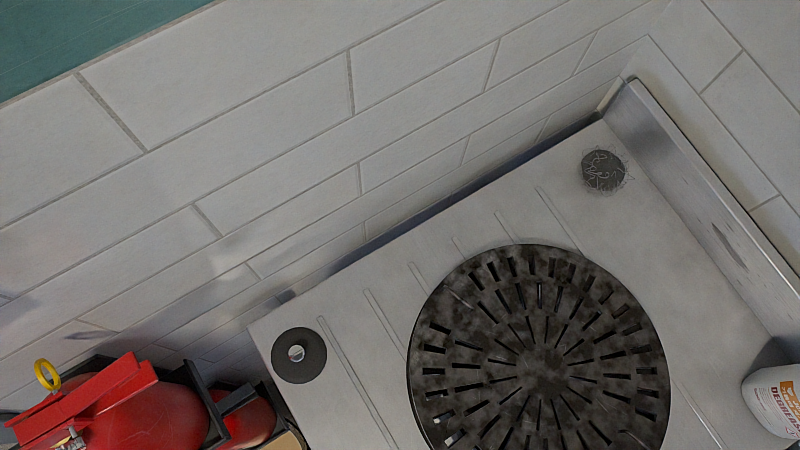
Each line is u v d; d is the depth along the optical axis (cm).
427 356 75.2
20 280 45.5
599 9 62.3
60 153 35.6
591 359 79.7
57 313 53.8
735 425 78.5
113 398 57.1
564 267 81.8
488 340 76.9
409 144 65.6
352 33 41.5
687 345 81.3
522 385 75.5
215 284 70.1
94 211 43.0
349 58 44.1
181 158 43.2
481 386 78.5
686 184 81.1
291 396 78.4
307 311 81.6
